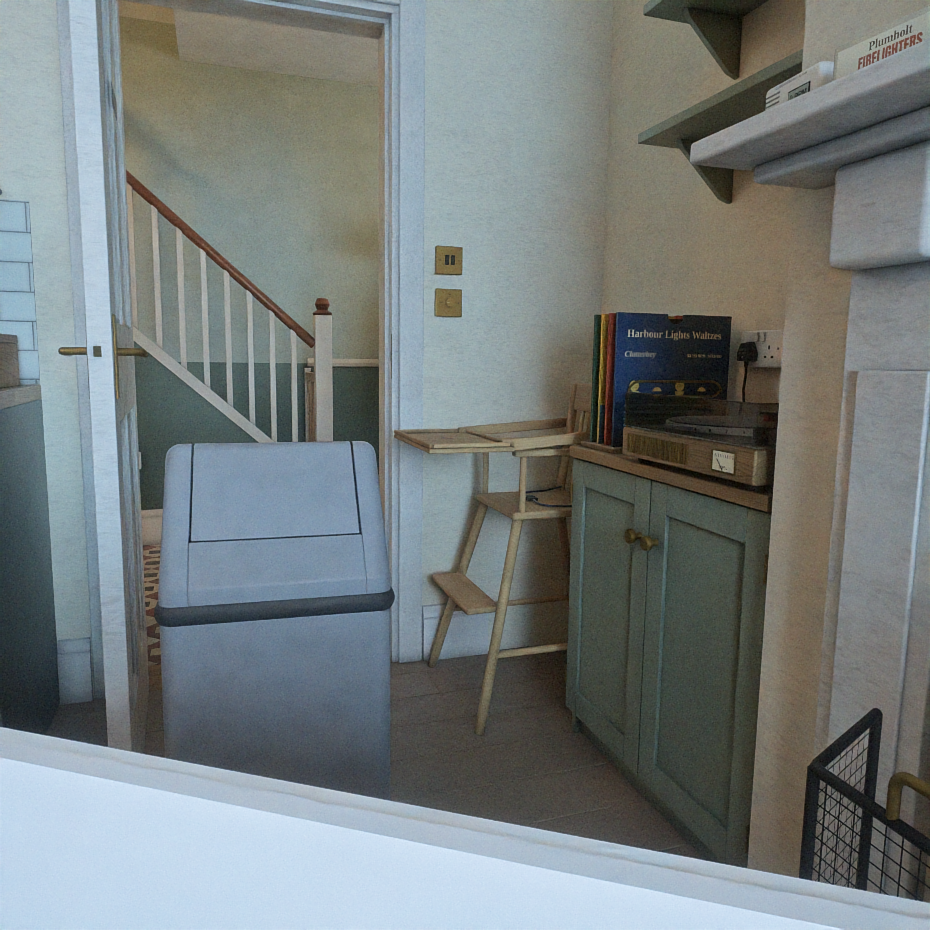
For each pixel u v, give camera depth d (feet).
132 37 14.532
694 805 4.852
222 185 15.388
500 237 7.915
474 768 6.062
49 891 1.367
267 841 1.217
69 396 6.801
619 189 7.966
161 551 3.773
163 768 1.351
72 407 6.821
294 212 15.907
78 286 6.656
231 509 3.936
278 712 3.855
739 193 6.164
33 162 6.478
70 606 7.032
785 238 5.686
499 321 8.033
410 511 7.922
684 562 4.924
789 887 1.068
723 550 4.539
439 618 8.188
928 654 3.026
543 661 8.234
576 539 6.348
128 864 1.306
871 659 3.263
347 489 4.156
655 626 5.228
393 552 7.982
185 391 12.920
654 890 1.044
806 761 3.836
